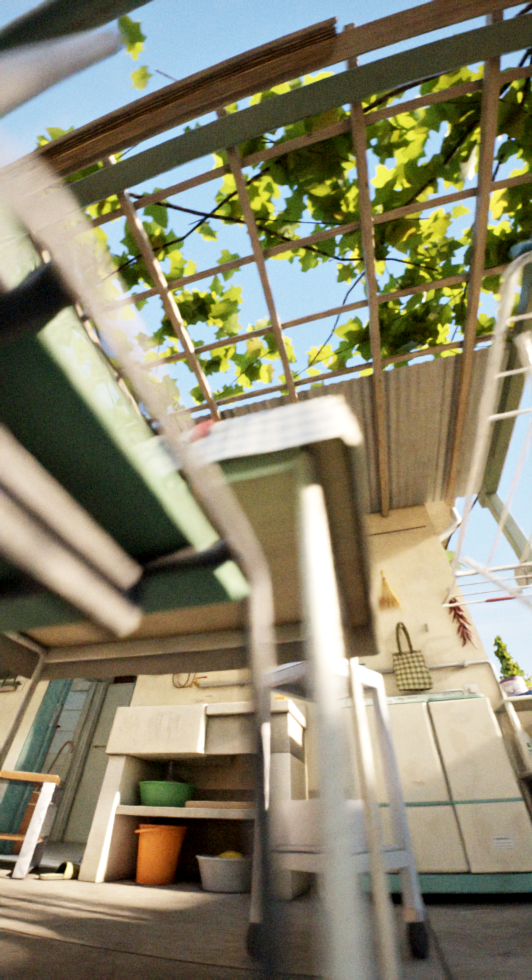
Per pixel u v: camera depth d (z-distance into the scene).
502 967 0.676
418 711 1.778
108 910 1.140
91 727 5.167
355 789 1.626
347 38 1.107
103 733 5.147
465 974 0.655
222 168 1.661
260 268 1.925
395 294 2.060
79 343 2.493
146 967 0.692
